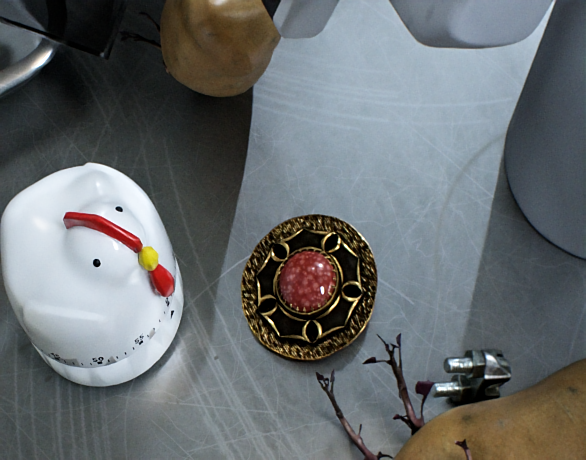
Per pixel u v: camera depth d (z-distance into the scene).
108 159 0.531
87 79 0.549
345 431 0.466
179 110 0.533
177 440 0.478
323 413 0.470
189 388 0.485
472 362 0.441
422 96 0.512
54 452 0.487
